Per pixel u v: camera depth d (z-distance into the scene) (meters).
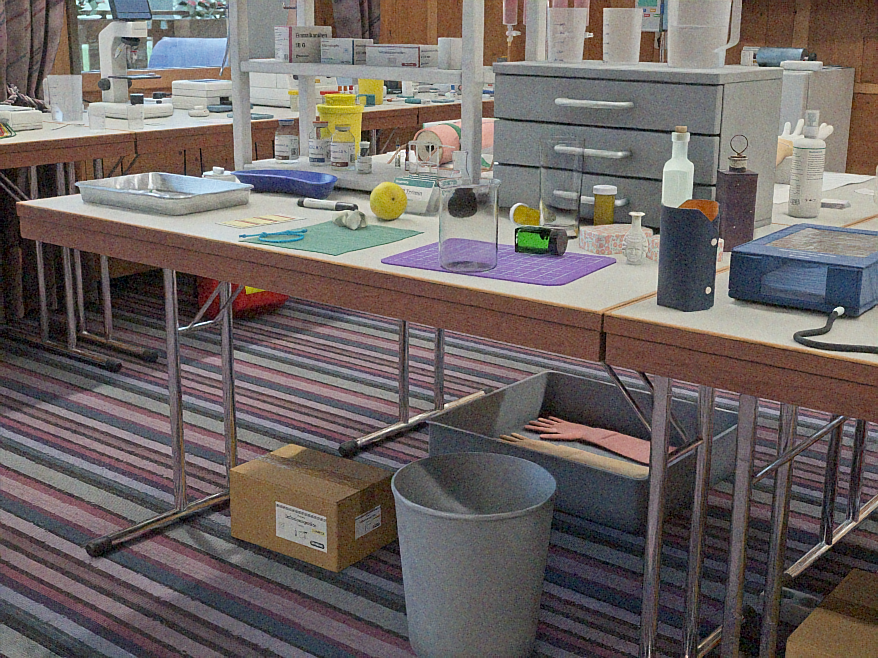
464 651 2.041
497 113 2.153
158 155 4.789
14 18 4.070
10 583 2.370
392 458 3.042
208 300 2.508
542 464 2.736
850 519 2.615
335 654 2.121
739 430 1.732
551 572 2.435
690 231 1.471
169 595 2.328
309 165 2.613
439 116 4.655
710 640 2.113
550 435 3.172
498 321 1.609
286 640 2.166
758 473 1.781
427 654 2.081
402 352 3.157
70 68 4.384
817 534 2.622
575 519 2.689
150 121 3.884
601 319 1.502
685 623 2.036
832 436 2.444
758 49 5.674
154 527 2.585
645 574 1.885
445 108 4.671
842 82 5.446
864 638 1.705
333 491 2.437
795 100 5.155
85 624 2.216
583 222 2.120
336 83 4.563
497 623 2.027
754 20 5.826
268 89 4.443
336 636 2.181
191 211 2.170
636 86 1.966
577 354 1.538
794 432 1.851
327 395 3.530
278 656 2.113
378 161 2.930
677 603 2.313
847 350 1.329
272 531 2.508
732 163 1.853
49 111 4.144
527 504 2.189
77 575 2.406
